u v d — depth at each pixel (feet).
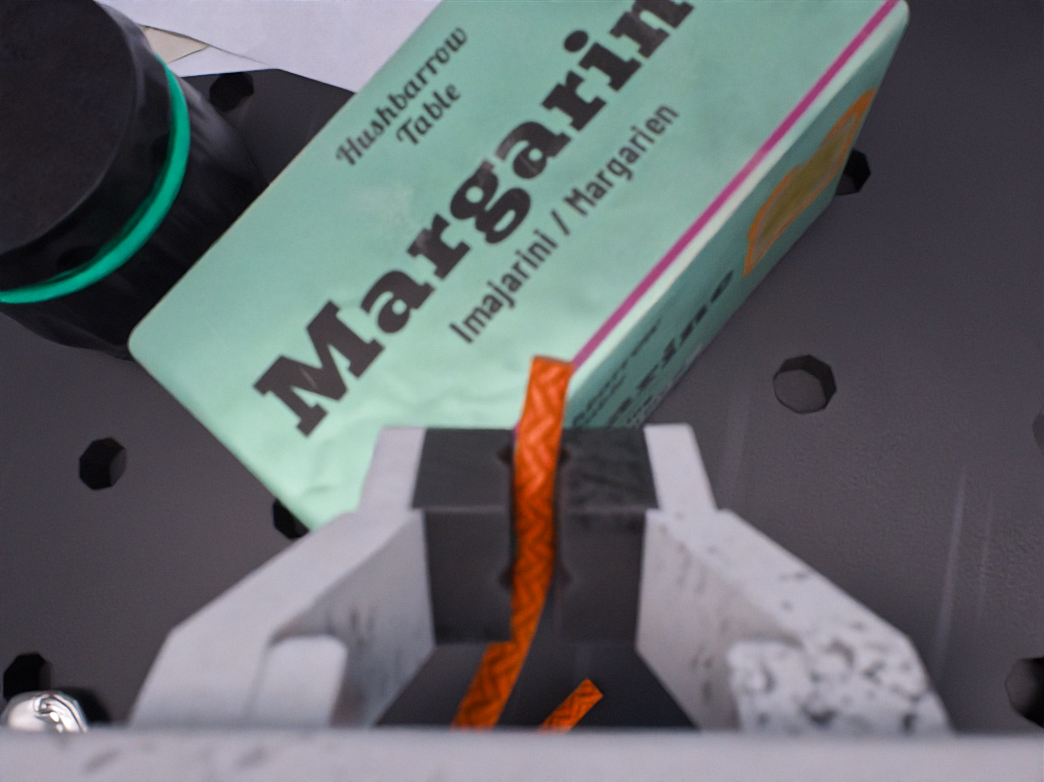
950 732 0.186
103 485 0.683
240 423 0.413
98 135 0.495
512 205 0.413
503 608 0.283
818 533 0.561
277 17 0.731
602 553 0.270
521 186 0.415
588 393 0.398
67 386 0.679
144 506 0.642
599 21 0.436
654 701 0.551
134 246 0.529
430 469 0.281
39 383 0.684
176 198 0.543
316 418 0.407
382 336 0.410
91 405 0.671
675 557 0.251
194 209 0.559
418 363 0.403
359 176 0.433
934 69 0.630
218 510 0.632
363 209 0.427
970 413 0.565
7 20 0.529
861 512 0.560
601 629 0.287
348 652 0.245
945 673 0.528
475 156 0.423
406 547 0.258
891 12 0.412
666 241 0.401
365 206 0.427
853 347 0.588
